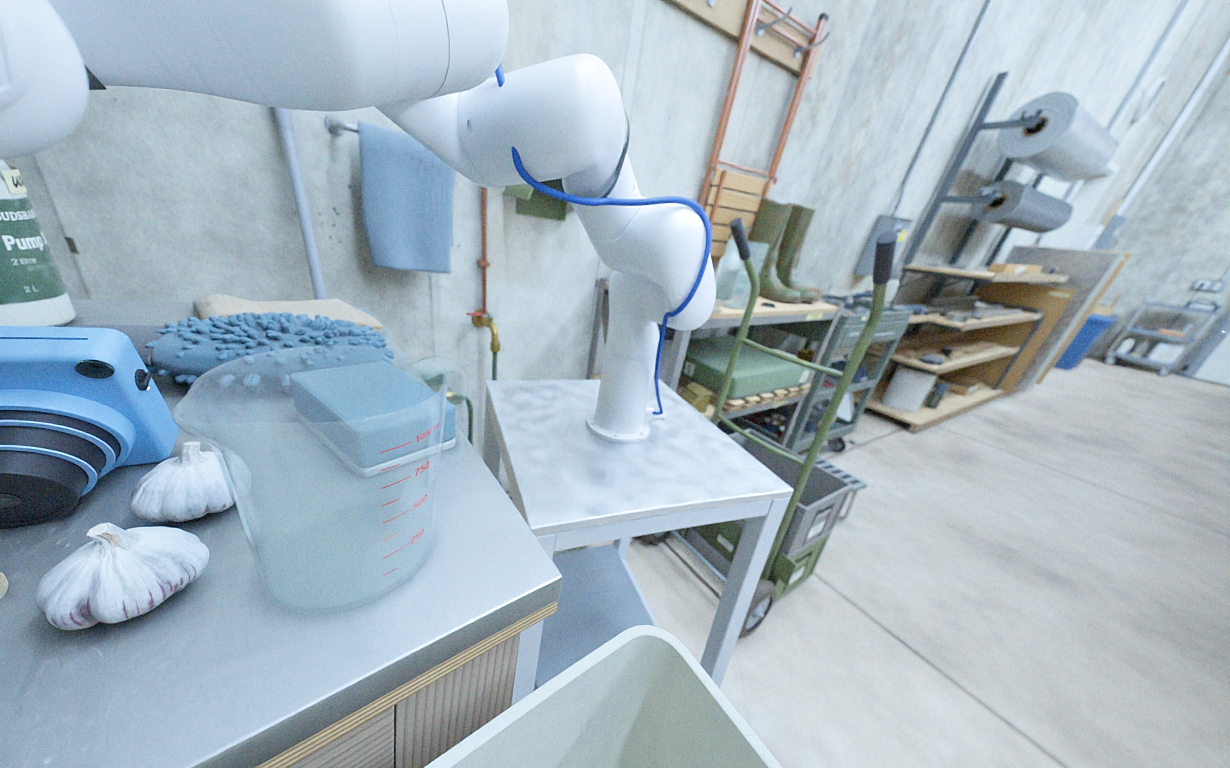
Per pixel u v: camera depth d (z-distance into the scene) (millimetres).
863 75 2009
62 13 221
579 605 974
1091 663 1526
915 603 1610
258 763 235
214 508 330
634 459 685
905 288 3327
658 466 677
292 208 1027
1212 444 3773
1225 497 2880
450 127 413
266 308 715
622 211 510
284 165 993
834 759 1105
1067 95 2579
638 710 368
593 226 526
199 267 986
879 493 2259
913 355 3088
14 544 308
